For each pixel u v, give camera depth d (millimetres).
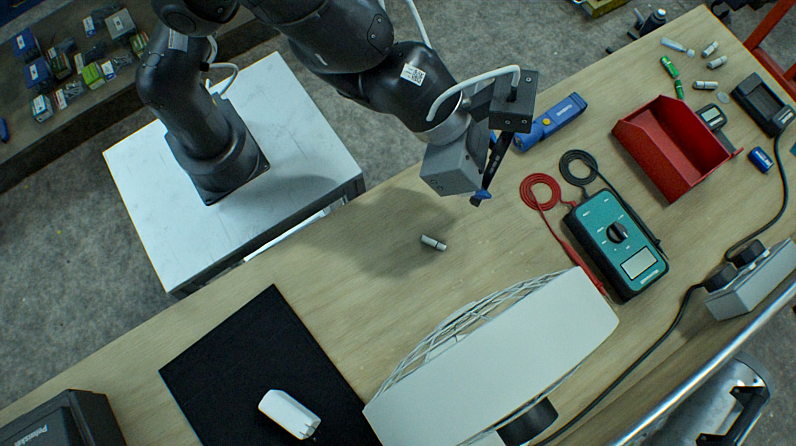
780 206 851
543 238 831
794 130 907
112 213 1809
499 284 805
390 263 816
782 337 1644
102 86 1746
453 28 2091
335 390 745
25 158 1894
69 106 1719
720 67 955
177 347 769
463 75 2009
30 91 1748
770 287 665
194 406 734
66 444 590
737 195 858
